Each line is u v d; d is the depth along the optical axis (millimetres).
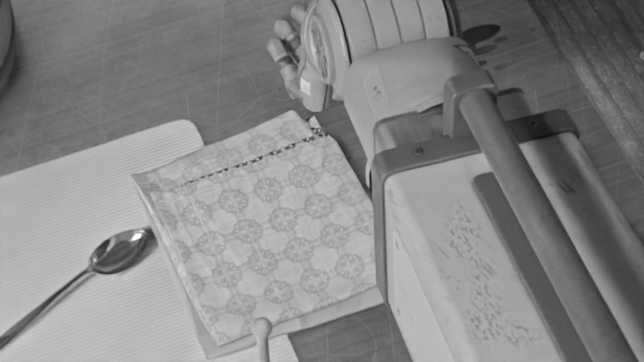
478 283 554
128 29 1026
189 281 896
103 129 977
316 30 732
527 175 555
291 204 934
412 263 584
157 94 994
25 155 964
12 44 988
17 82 999
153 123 980
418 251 572
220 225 920
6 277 908
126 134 974
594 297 509
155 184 940
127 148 964
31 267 912
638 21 1032
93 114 984
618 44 1020
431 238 573
